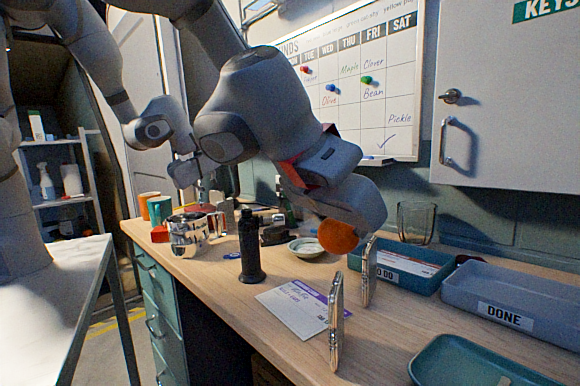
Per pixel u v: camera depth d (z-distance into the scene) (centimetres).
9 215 65.1
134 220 106.9
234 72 31.8
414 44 63.5
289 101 33.2
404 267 55.2
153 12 34.5
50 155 465.2
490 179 52.2
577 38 41.1
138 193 184.8
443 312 42.8
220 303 49.1
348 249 47.9
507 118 48.7
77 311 50.7
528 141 47.2
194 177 92.5
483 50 49.5
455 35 52.2
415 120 65.9
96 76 74.5
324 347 37.4
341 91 80.2
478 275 51.1
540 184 47.0
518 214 56.3
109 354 161.4
